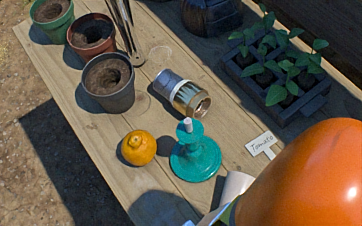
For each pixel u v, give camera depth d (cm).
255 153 79.5
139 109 90.2
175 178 79.9
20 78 216.4
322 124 31.6
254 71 82.3
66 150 187.0
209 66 93.4
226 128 84.0
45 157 186.6
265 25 83.9
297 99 81.7
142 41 101.0
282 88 79.0
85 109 92.7
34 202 174.8
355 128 29.2
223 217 39.4
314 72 79.7
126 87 82.3
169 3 106.8
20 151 190.6
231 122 84.6
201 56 95.4
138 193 79.4
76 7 112.1
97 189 173.8
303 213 27.2
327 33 92.1
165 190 78.8
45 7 101.7
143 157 78.4
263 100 81.8
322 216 26.3
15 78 217.0
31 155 188.4
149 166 82.2
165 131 86.1
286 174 29.8
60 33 100.7
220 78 91.1
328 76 86.5
